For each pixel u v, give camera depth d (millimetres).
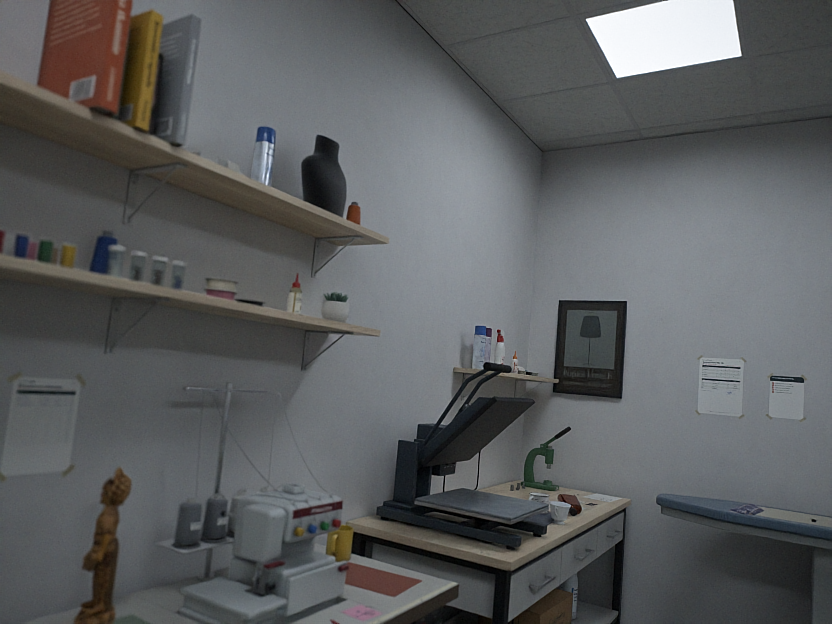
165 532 1662
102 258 1388
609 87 3091
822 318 3096
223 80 1793
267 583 1472
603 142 3768
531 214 3863
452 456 2391
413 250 2695
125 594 1566
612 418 3558
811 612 2708
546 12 2524
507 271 3566
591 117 3443
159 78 1396
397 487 2459
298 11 2051
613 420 3554
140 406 1590
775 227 3256
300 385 2101
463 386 2369
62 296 1415
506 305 3565
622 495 3475
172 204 1657
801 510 3037
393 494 2465
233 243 1838
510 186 3575
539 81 3094
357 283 2359
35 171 1359
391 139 2531
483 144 3261
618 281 3642
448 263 2966
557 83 3098
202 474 1761
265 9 1926
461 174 3058
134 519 1583
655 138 3639
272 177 1968
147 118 1328
